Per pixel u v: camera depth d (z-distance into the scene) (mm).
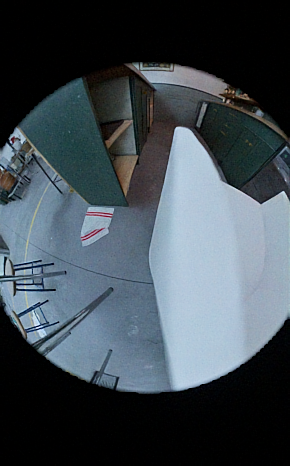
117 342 432
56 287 561
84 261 656
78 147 240
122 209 783
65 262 644
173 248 57
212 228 59
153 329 495
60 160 277
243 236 243
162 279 73
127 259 669
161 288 73
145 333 480
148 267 653
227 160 772
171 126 1472
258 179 406
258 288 207
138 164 943
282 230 171
